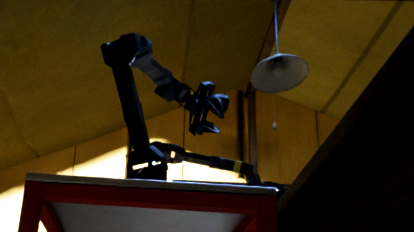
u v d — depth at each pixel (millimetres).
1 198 4317
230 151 4383
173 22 3311
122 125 4449
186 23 3380
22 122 3772
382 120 555
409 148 543
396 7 3122
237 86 4580
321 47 3753
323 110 4417
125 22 3128
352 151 634
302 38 3776
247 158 4354
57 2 2768
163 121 4513
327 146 652
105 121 4246
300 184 766
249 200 772
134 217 938
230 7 3419
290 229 982
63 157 4430
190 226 970
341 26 3478
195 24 3432
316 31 3639
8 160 4280
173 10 3197
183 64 3850
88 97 3776
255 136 4297
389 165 588
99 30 3104
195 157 1518
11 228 4208
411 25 3176
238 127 4465
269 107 4534
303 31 3707
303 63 2316
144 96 4084
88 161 4405
